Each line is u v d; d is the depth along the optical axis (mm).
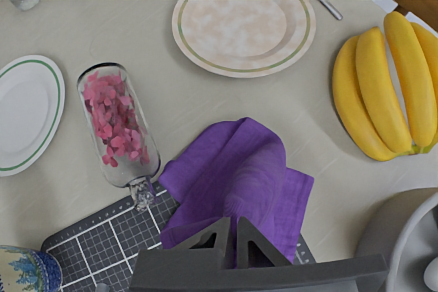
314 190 291
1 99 375
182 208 281
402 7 500
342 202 283
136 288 87
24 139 349
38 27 410
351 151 296
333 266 80
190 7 357
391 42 251
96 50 376
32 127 352
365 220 275
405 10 499
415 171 279
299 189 289
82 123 347
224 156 296
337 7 348
